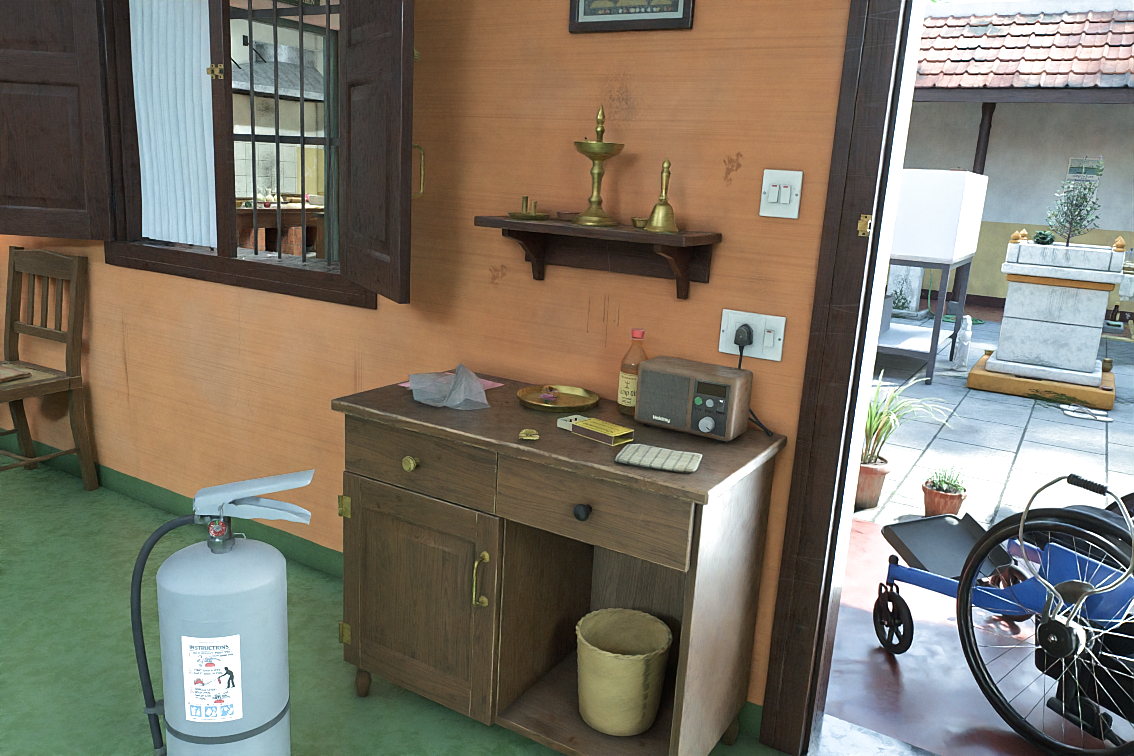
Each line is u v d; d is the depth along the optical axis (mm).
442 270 2298
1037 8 9745
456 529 1825
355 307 2485
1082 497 3873
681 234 1750
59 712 1998
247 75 9983
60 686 2094
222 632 1388
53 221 2950
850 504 2010
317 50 11638
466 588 1849
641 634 1957
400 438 1863
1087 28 9130
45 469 3478
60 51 2829
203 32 2687
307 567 2777
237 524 2940
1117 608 1936
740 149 1830
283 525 2816
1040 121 9914
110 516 3072
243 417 2827
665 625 1900
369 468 1928
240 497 1413
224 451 2909
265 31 10953
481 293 2245
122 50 2898
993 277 10436
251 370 2767
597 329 2085
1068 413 5334
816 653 1963
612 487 1607
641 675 1788
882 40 1643
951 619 2687
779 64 1760
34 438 3537
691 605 1586
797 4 1722
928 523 2654
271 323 2680
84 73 2836
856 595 2808
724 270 1895
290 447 2733
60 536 2893
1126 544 1885
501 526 1774
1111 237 9752
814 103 1738
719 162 1859
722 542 1665
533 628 1958
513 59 2078
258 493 1417
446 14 2154
